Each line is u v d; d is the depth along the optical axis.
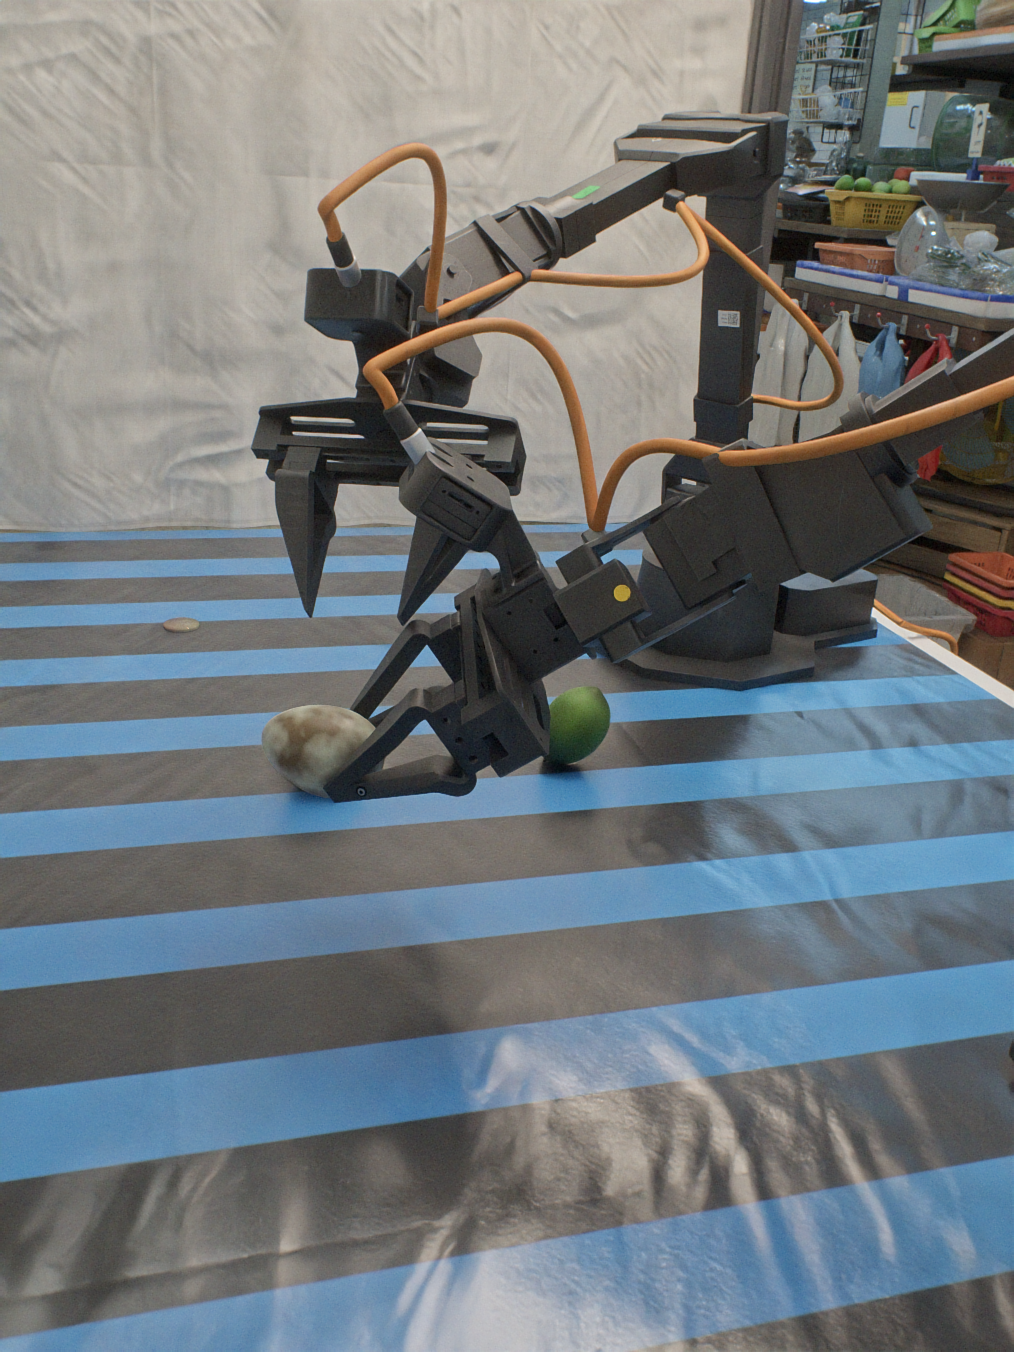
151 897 0.712
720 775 0.903
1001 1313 0.482
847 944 0.711
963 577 3.150
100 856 0.749
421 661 1.073
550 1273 0.487
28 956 0.654
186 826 0.789
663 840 0.810
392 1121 0.558
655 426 1.515
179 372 1.344
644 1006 0.647
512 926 0.707
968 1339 0.470
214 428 1.371
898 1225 0.520
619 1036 0.623
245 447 1.386
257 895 0.721
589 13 1.309
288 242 1.321
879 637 1.204
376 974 0.658
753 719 1.001
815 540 0.558
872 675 1.108
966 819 0.863
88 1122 0.546
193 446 1.378
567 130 1.350
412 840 0.790
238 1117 0.555
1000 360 0.508
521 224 0.786
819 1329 0.470
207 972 0.651
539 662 0.611
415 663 1.068
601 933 0.706
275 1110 0.560
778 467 0.559
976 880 0.787
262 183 1.296
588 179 0.862
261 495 1.417
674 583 0.597
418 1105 0.569
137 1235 0.491
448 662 0.659
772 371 3.449
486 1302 0.472
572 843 0.799
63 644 1.058
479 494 0.562
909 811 0.869
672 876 0.769
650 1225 0.512
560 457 1.492
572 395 0.622
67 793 0.819
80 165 1.238
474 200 1.355
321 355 1.370
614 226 1.399
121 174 1.255
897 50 4.258
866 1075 0.607
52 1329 0.450
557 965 0.675
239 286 1.322
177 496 1.396
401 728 0.582
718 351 1.032
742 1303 0.479
